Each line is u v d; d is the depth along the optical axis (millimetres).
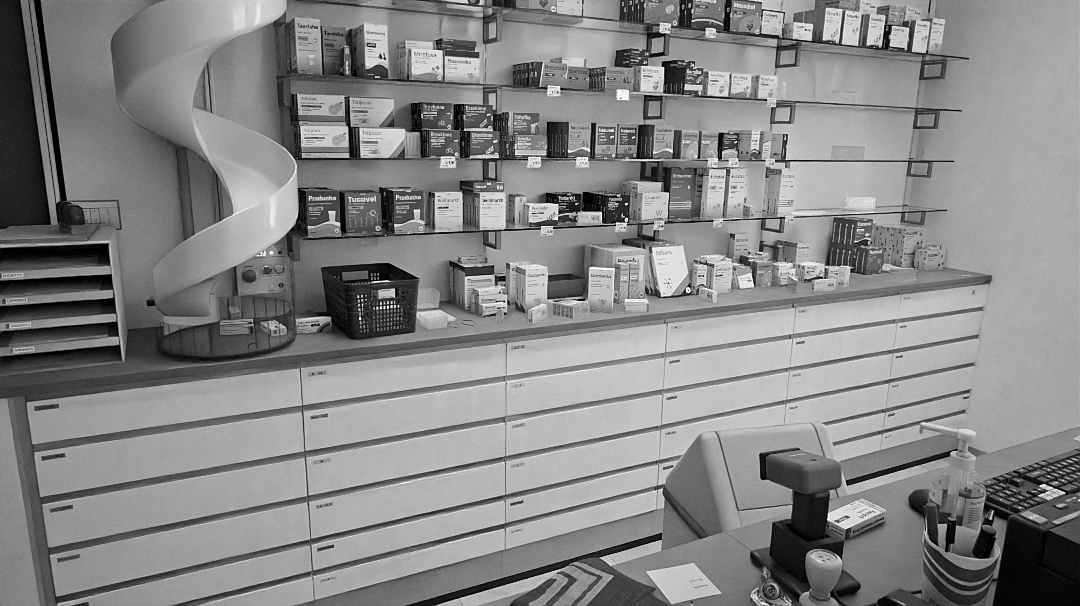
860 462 3347
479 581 2497
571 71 2604
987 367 3526
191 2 1706
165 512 1948
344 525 2197
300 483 2105
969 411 3627
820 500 980
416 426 2239
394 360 2160
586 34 2746
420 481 2286
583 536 2670
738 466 1702
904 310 3228
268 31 2244
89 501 1856
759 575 1028
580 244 2930
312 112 2213
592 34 2757
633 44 2848
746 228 3323
